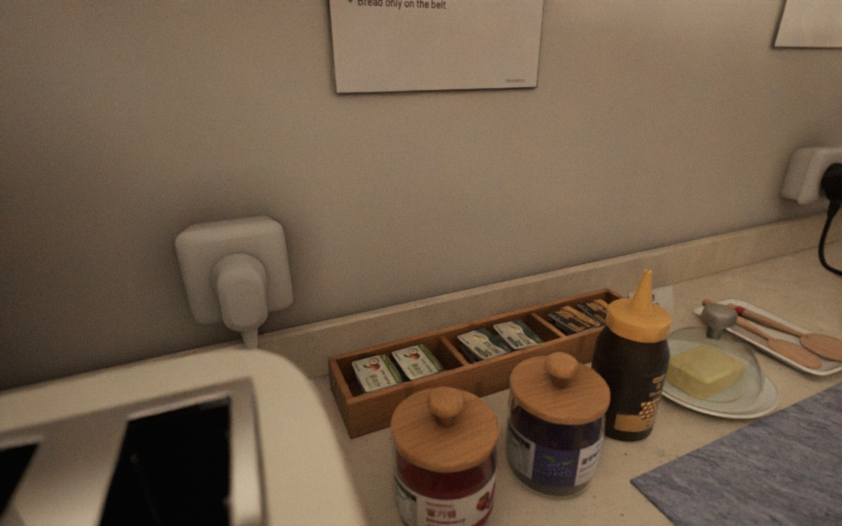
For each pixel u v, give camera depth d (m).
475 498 0.284
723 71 0.572
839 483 0.343
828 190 0.677
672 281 0.662
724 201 0.669
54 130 0.325
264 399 0.159
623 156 0.555
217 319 0.382
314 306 0.459
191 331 0.417
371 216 0.449
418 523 0.293
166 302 0.399
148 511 0.156
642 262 0.618
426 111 0.432
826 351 0.485
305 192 0.414
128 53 0.326
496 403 0.434
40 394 0.164
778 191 0.715
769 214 0.728
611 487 0.346
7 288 0.348
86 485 0.126
